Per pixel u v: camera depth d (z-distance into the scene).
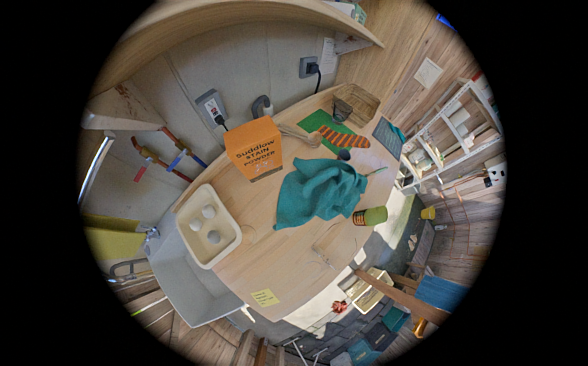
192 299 0.237
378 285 0.489
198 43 0.111
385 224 1.132
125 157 0.104
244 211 0.348
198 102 0.223
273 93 0.468
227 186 0.378
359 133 0.498
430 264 0.581
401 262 0.819
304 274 0.270
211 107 0.267
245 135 0.232
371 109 0.596
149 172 0.207
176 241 0.355
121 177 0.101
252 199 0.366
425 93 0.488
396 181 1.278
